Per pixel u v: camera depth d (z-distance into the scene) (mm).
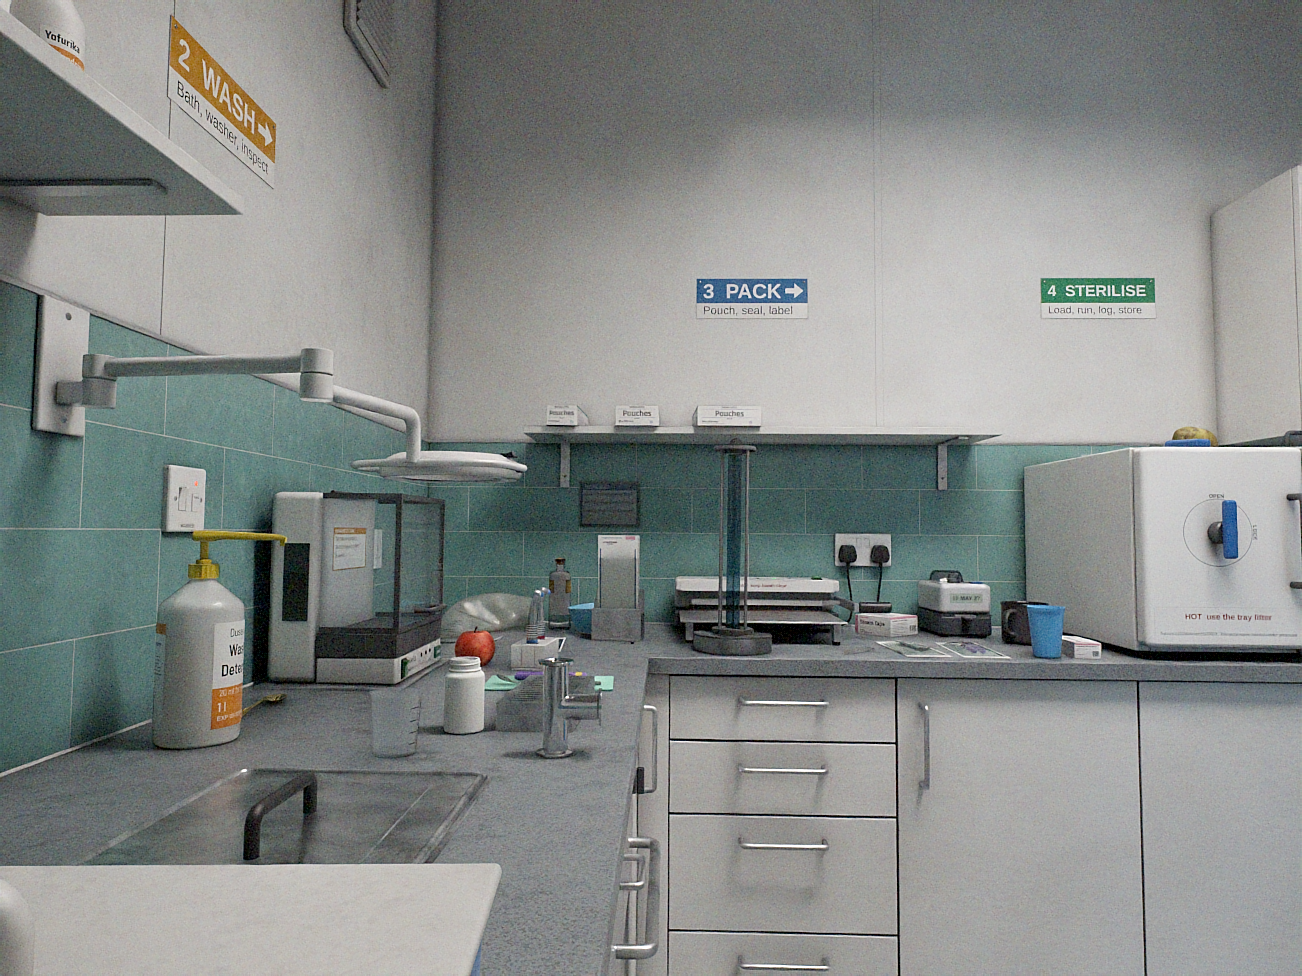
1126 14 2331
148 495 1064
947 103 2333
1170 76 2317
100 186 791
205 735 942
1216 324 2259
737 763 1660
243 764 879
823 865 1643
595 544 2285
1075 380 2275
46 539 890
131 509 1031
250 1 1329
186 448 1148
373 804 730
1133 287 2283
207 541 985
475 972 274
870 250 2315
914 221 2316
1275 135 2297
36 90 630
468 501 2303
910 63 2343
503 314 2338
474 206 2360
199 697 941
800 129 2342
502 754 927
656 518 2283
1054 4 2340
